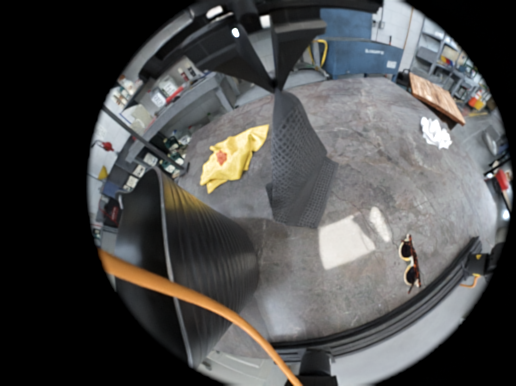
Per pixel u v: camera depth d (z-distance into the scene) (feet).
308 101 1.530
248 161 1.206
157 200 0.559
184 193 0.430
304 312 0.619
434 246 0.615
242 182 1.126
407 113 1.235
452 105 1.195
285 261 0.800
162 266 0.547
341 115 1.316
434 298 0.377
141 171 2.857
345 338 0.426
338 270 0.723
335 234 0.830
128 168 2.287
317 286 0.696
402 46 2.695
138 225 0.451
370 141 1.107
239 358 0.845
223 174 1.128
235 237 0.646
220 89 2.176
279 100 0.351
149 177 0.431
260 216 0.965
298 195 0.952
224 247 0.471
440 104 1.210
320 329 0.540
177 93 1.936
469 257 0.360
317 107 1.438
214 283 0.296
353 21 1.920
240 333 0.547
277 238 0.877
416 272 0.545
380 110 1.296
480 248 0.351
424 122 1.041
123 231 0.327
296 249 0.826
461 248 0.505
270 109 1.577
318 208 0.913
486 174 2.118
